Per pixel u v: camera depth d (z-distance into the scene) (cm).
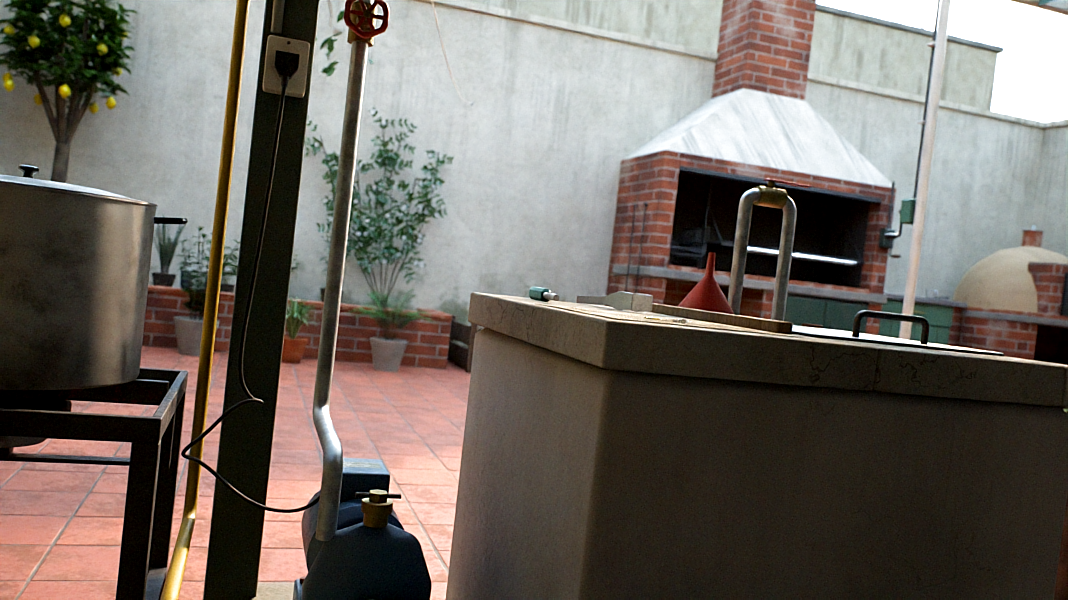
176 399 121.8
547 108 641.9
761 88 638.8
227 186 140.1
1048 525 117.7
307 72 136.0
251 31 578.7
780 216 690.2
